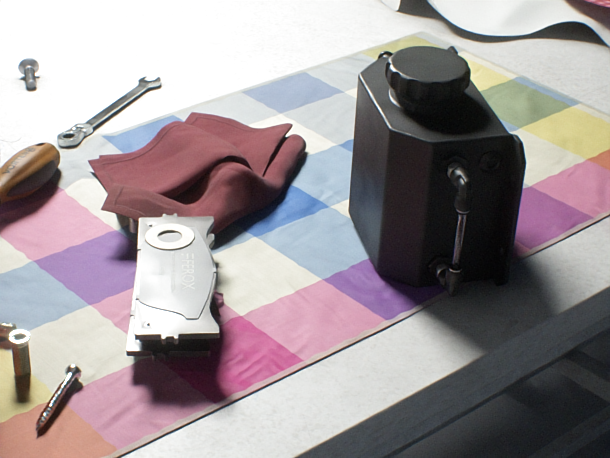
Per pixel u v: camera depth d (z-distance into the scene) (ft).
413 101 3.084
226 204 3.402
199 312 2.925
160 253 3.125
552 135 3.898
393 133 3.033
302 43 4.439
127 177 3.630
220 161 3.510
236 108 4.018
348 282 3.231
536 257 3.340
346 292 3.194
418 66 3.099
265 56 4.347
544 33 4.549
